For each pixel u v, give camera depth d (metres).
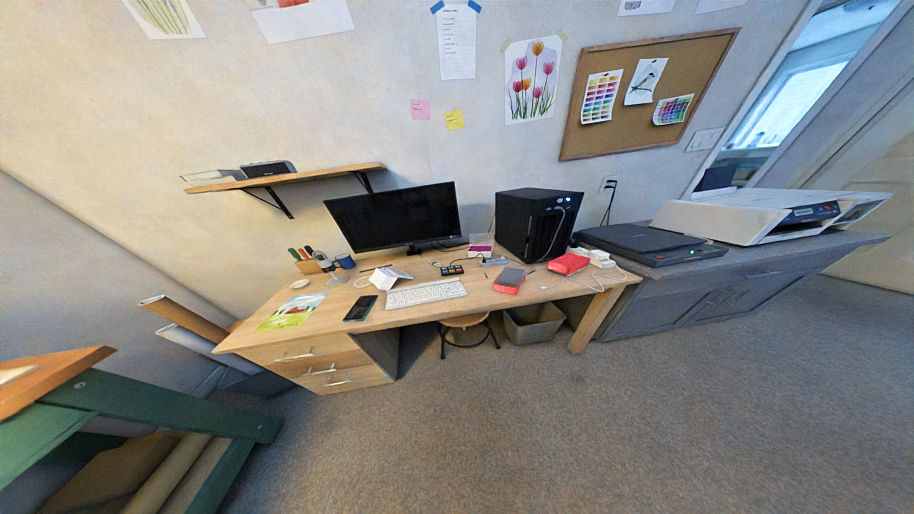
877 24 2.392
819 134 1.364
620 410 0.811
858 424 0.685
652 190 1.170
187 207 0.905
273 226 1.014
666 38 0.731
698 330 1.094
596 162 1.016
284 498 0.708
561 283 0.683
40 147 0.715
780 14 0.741
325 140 0.810
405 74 0.715
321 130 0.787
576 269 0.711
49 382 0.421
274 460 0.814
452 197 0.804
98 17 0.559
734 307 0.968
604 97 0.828
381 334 0.994
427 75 0.724
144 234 0.957
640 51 0.749
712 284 0.781
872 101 1.083
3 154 0.714
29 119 0.667
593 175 1.060
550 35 0.698
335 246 1.137
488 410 0.876
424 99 0.766
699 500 0.587
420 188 0.764
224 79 0.666
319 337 0.662
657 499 0.598
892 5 2.016
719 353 0.966
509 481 0.673
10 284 0.700
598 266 0.749
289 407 1.008
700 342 1.030
